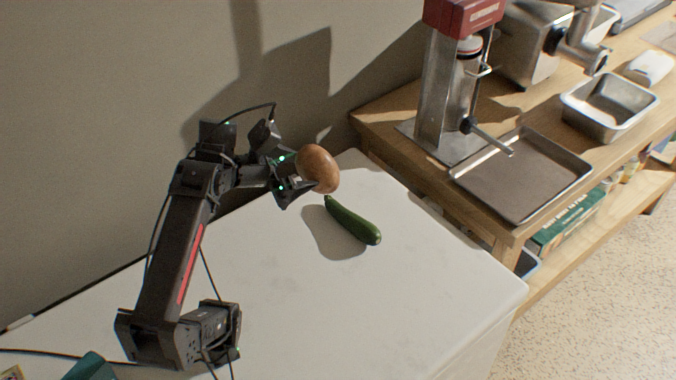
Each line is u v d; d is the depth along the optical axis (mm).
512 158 1520
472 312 1210
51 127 1088
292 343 1152
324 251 1323
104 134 1173
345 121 1684
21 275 1239
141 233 1402
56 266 1288
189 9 1136
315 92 1524
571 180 1462
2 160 1062
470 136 1576
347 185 1481
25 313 1307
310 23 1370
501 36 1681
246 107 1391
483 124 1625
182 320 890
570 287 2306
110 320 1184
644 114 1550
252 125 1440
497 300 1233
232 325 1058
